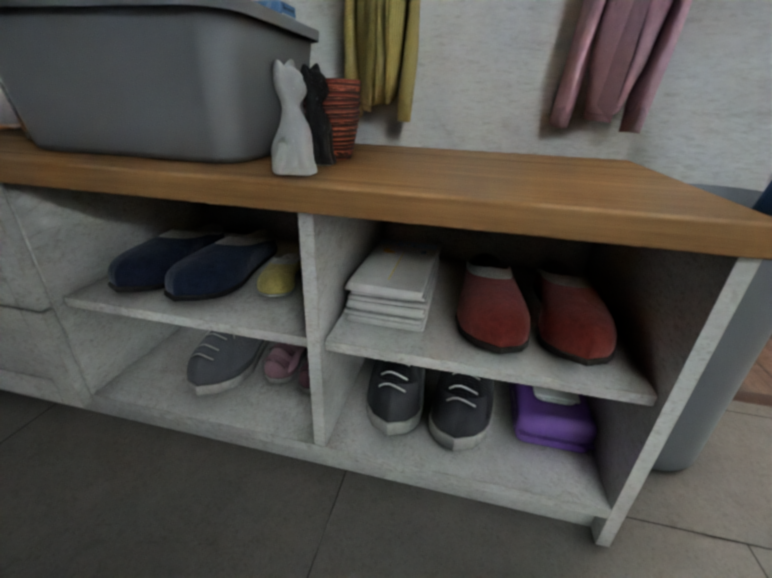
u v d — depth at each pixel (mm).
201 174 403
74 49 424
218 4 370
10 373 653
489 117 668
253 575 483
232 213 847
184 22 383
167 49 401
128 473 605
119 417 708
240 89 432
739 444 700
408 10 553
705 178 635
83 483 587
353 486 598
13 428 677
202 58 398
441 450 573
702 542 539
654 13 495
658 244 328
